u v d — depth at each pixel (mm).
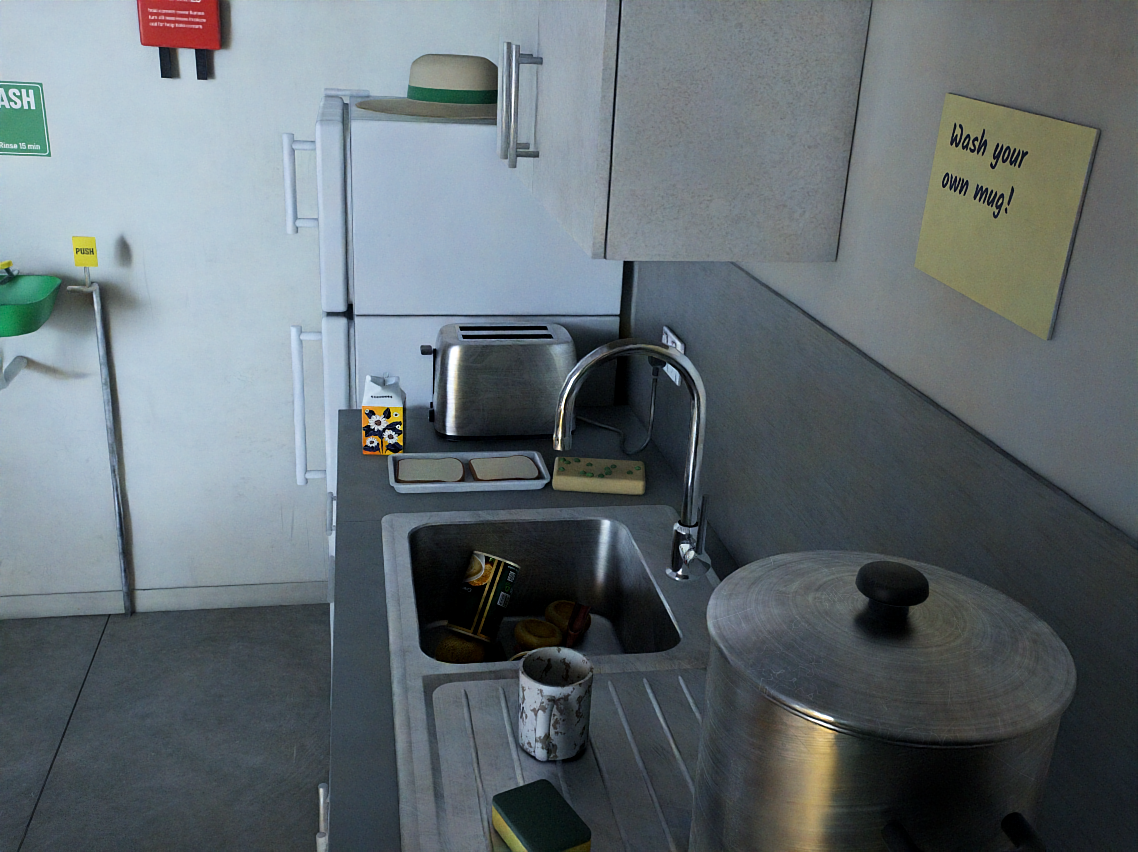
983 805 621
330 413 2289
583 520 1826
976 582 756
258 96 2801
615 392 2520
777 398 1529
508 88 1693
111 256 2873
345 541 1710
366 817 1144
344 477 1934
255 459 3130
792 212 1325
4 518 3064
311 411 3110
